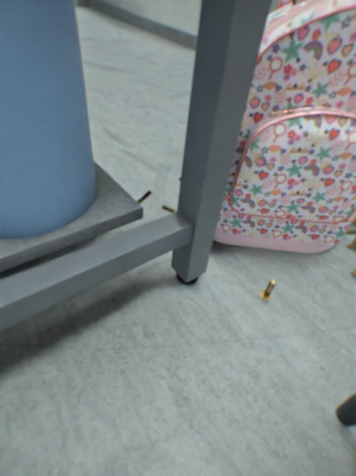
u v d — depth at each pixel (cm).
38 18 26.9
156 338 49.3
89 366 45.2
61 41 29.6
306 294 58.6
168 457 38.0
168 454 38.2
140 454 38.0
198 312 53.5
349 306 57.4
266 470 38.1
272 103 47.2
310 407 43.6
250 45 32.4
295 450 39.9
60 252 61.6
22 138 30.7
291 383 45.8
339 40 41.6
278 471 38.2
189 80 157.1
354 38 41.5
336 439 41.4
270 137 46.9
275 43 42.3
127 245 41.8
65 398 41.9
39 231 38.4
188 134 40.3
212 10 30.9
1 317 34.2
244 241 66.2
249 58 33.3
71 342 47.7
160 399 42.6
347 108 47.0
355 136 45.7
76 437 38.8
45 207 36.8
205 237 50.0
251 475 37.6
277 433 40.9
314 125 45.3
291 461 39.0
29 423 39.6
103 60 171.4
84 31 221.0
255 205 54.9
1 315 34.0
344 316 55.6
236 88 34.7
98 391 42.8
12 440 38.4
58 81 30.6
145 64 172.8
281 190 52.1
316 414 43.1
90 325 50.1
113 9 267.1
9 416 40.1
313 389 45.5
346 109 47.1
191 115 38.5
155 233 44.1
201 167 40.4
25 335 48.1
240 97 35.9
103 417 40.5
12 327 48.9
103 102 124.9
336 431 42.0
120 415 40.8
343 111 46.8
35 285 35.7
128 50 193.3
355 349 50.9
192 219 46.5
